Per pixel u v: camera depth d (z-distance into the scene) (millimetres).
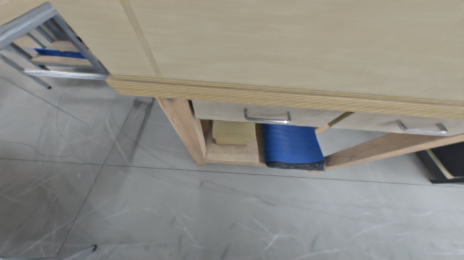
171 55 185
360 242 865
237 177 1028
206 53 180
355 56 173
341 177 1071
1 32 406
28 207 863
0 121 1156
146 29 157
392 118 351
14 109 1224
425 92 221
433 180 1074
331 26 145
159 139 1152
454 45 155
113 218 858
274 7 133
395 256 838
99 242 796
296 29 149
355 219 929
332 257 819
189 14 142
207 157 889
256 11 136
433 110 255
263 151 933
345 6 129
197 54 182
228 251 807
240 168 1064
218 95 248
